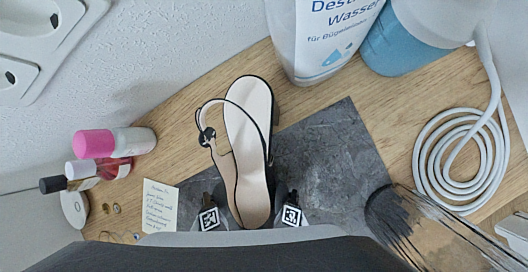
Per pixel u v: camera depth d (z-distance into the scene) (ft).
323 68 0.530
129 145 0.672
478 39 0.310
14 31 0.217
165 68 0.627
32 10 0.221
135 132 0.719
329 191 0.709
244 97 0.490
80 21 0.276
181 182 0.813
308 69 0.508
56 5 0.219
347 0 0.248
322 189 0.713
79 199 0.922
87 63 0.405
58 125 0.530
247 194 0.732
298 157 0.728
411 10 0.353
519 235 2.154
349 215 0.697
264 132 0.529
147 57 0.527
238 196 0.740
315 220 0.718
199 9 0.462
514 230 2.256
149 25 0.423
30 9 0.219
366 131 0.685
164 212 0.830
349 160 0.696
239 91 0.486
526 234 2.113
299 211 0.499
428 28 0.349
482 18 0.289
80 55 0.369
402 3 0.365
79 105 0.524
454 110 0.611
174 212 0.819
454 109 0.612
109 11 0.322
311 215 0.721
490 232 2.591
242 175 0.706
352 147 0.694
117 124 0.799
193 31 0.530
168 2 0.392
